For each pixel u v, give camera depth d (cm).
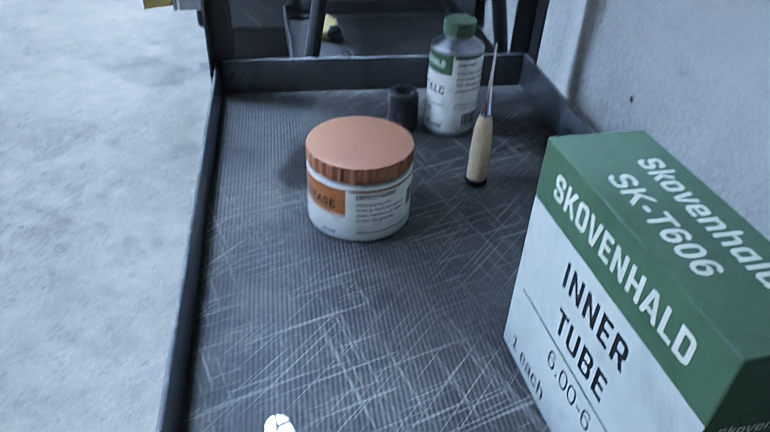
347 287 55.7
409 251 60.1
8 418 59.7
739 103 58.1
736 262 30.7
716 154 61.6
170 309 72.1
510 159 74.8
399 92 78.9
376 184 57.5
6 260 77.8
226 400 45.6
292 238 61.0
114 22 145.5
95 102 112.8
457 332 51.9
